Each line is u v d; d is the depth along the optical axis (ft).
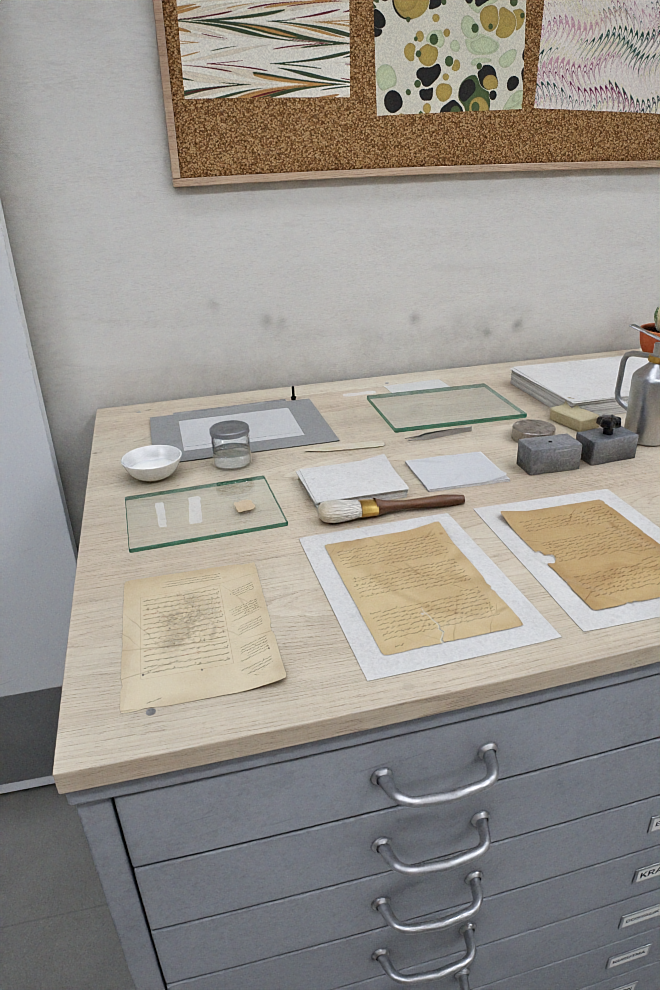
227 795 2.014
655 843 2.741
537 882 2.653
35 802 5.207
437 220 4.428
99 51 3.586
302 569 2.612
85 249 3.991
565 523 2.835
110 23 3.543
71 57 3.566
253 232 4.184
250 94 3.820
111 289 4.122
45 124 3.670
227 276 4.258
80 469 4.550
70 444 4.462
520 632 2.223
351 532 2.841
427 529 2.820
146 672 2.119
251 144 3.934
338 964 2.548
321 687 2.036
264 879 2.222
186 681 2.077
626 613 2.287
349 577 2.539
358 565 2.610
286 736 1.916
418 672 2.078
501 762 2.260
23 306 4.038
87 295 4.102
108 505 3.147
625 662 2.141
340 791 2.126
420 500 2.971
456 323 4.767
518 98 4.180
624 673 2.203
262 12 3.659
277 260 4.290
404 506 2.959
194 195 4.012
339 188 4.196
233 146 3.915
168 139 3.802
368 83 3.944
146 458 3.477
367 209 4.291
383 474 3.227
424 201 4.355
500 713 2.155
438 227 4.449
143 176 3.902
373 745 2.073
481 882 2.541
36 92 3.595
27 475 4.232
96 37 3.555
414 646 2.179
